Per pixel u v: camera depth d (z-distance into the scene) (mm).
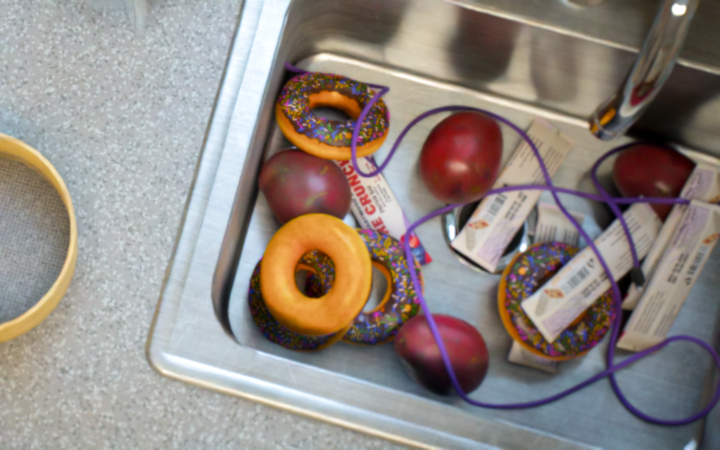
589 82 1440
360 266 1359
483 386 1448
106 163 1328
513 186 1475
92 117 1339
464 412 1272
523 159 1490
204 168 1324
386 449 1265
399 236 1470
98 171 1326
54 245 1309
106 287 1300
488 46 1429
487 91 1519
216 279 1314
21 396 1275
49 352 1285
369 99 1481
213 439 1267
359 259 1361
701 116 1440
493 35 1406
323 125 1442
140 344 1287
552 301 1406
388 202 1478
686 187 1407
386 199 1479
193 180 1322
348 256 1363
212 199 1318
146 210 1318
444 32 1428
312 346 1408
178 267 1301
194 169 1327
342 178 1441
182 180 1325
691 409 1443
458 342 1381
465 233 1471
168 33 1360
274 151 1507
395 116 1518
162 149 1332
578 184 1500
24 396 1275
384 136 1459
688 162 1438
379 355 1455
